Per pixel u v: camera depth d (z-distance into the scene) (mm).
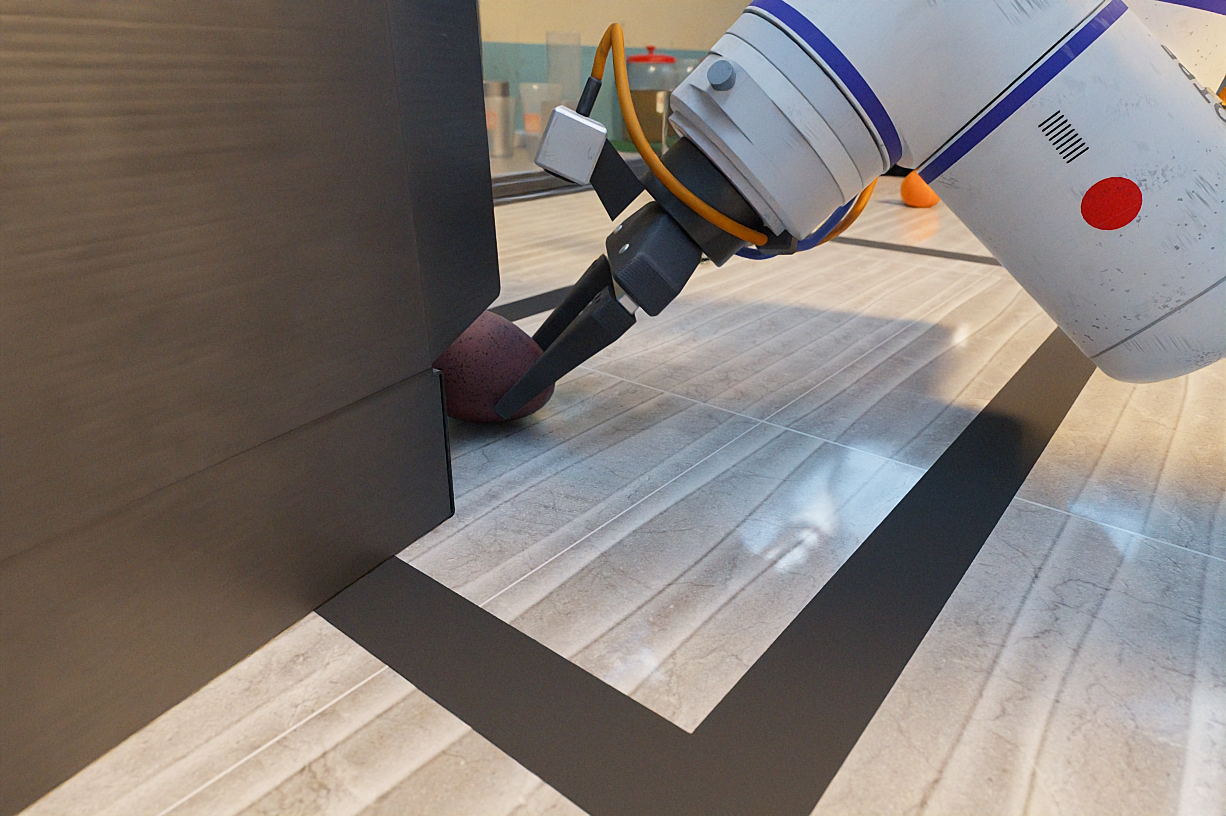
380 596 280
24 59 169
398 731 224
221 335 220
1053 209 320
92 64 181
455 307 312
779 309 620
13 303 175
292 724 226
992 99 314
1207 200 300
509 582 289
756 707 233
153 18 191
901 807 202
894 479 365
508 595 282
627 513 334
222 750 217
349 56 243
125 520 205
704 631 265
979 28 307
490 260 338
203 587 230
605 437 402
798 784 208
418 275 284
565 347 362
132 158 192
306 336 246
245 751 217
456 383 383
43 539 188
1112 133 302
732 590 286
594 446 393
